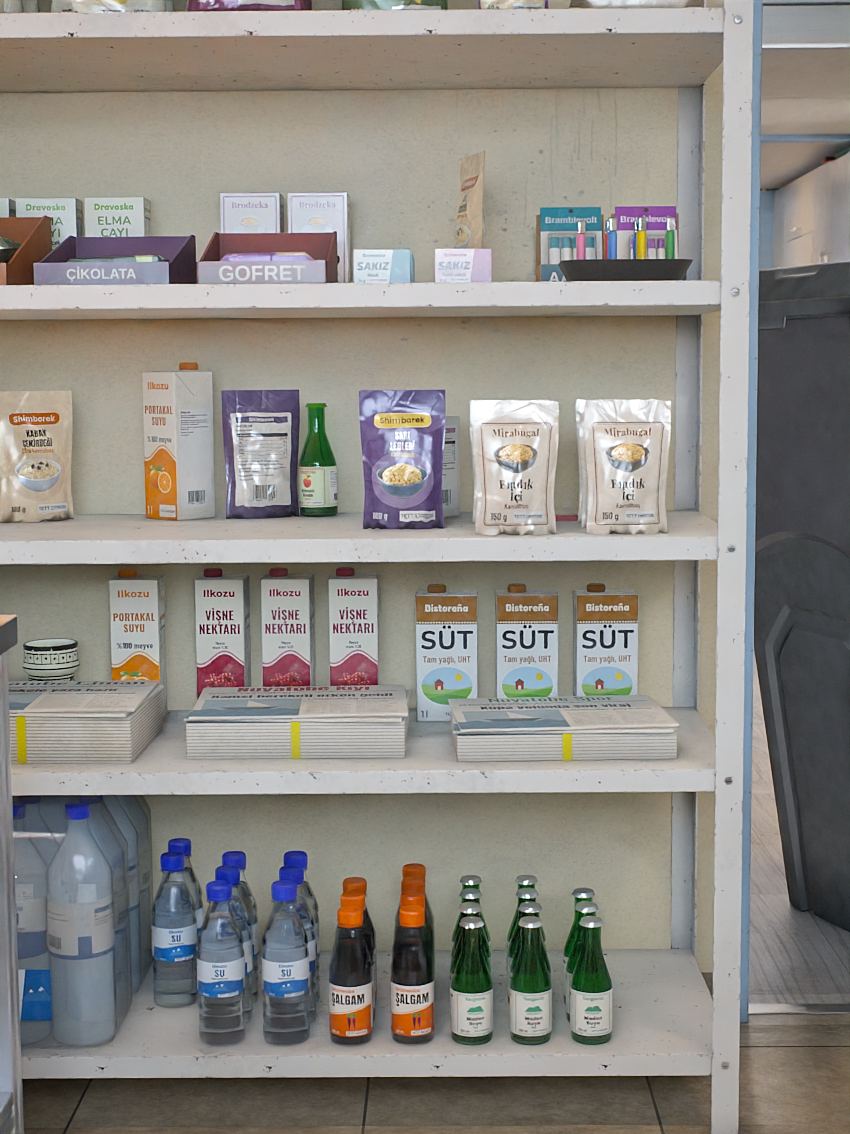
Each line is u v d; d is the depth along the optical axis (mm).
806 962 2952
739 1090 2430
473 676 2514
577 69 2364
